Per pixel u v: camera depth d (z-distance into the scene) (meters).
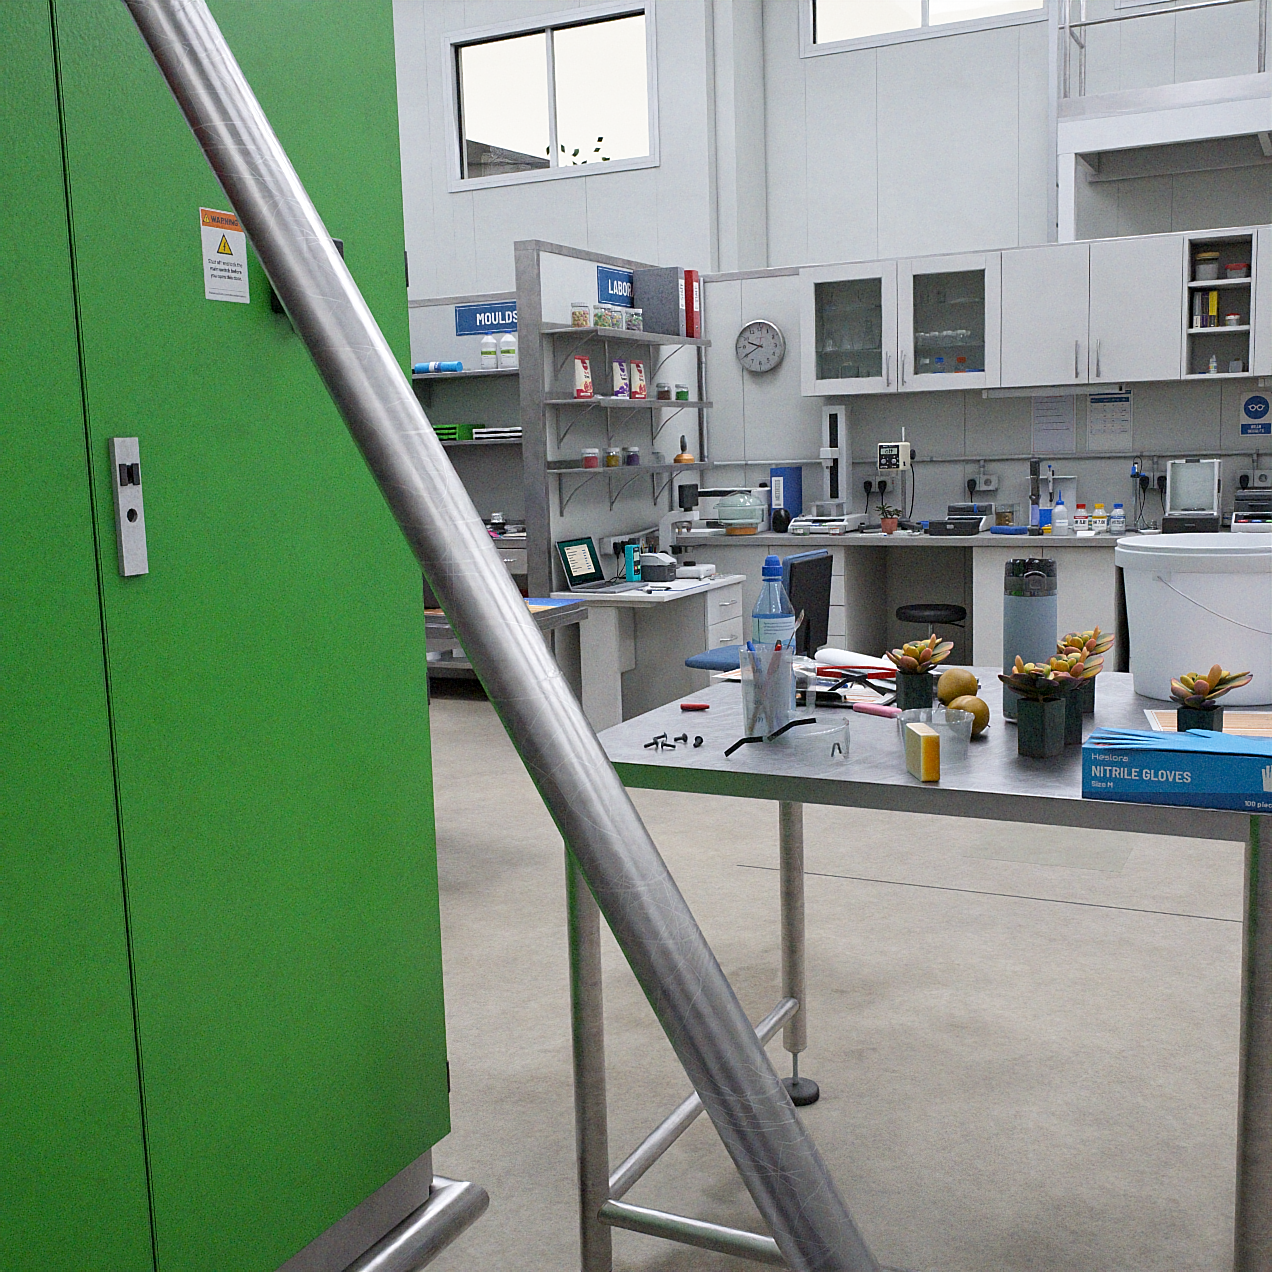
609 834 0.441
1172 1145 2.754
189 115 0.474
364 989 1.983
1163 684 2.344
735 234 11.091
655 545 7.010
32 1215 1.486
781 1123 0.432
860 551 6.940
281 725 1.810
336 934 1.923
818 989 3.586
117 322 1.550
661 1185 2.666
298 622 1.833
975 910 4.140
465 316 8.253
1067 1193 2.593
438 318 8.340
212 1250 1.728
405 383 0.467
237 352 1.717
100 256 1.526
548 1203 2.615
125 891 1.587
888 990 3.565
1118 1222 2.494
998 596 6.421
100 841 1.552
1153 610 2.333
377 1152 2.022
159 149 1.596
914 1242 2.452
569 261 6.353
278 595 1.797
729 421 7.615
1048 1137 2.800
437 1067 2.151
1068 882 4.369
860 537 6.629
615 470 6.206
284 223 0.465
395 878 2.040
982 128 10.776
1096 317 6.416
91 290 1.516
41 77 1.450
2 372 1.420
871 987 3.588
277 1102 1.827
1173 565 2.272
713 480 7.702
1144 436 6.696
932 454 7.154
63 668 1.499
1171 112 9.048
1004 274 6.569
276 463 1.786
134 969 1.603
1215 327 6.214
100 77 1.518
